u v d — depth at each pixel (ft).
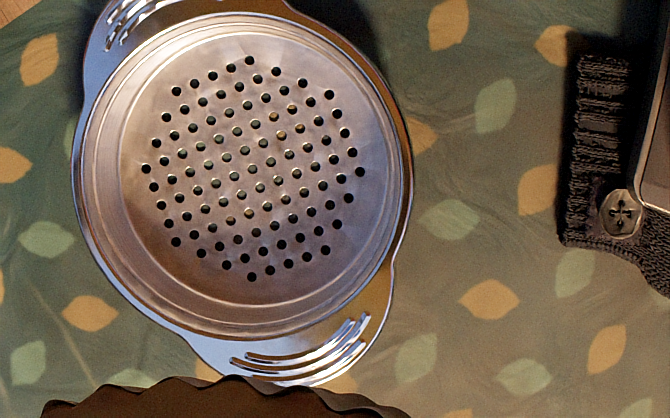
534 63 0.751
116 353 0.969
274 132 0.859
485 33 0.764
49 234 0.972
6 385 1.026
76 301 0.975
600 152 0.715
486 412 0.829
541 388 0.802
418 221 0.825
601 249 0.736
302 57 0.828
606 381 0.773
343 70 0.813
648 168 0.664
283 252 0.875
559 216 0.768
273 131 0.859
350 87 0.815
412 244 0.831
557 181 0.763
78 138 0.838
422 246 0.828
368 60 0.728
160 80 0.885
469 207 0.803
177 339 0.941
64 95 0.936
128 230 0.912
